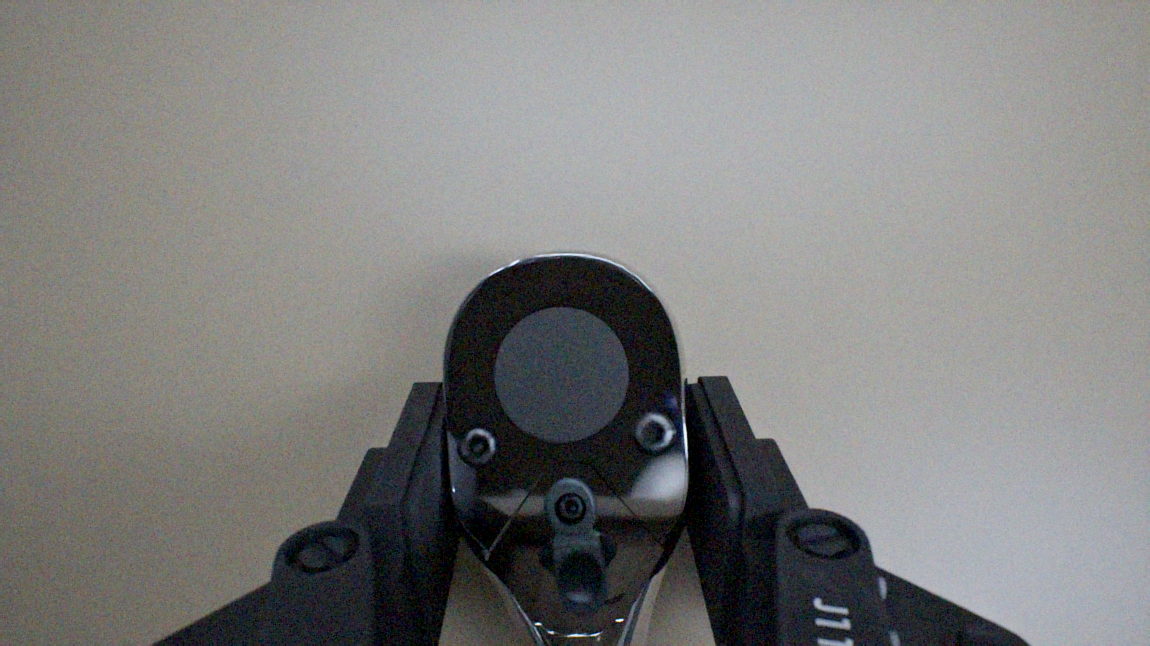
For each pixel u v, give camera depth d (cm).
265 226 17.0
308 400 16.3
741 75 16.7
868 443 15.4
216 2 17.9
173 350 16.7
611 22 17.1
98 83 17.8
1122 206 15.7
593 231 16.4
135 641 15.8
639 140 16.7
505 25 17.3
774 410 15.6
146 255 17.1
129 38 17.9
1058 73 16.3
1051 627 14.6
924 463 15.2
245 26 17.8
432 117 17.1
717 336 15.9
